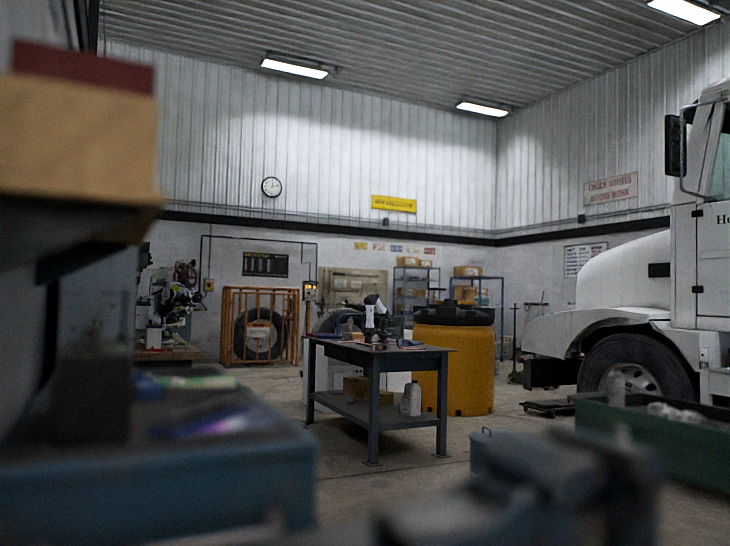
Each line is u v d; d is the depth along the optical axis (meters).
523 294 11.589
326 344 4.943
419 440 4.744
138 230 1.345
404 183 11.531
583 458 0.641
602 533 0.696
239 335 9.342
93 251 1.694
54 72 1.009
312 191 10.619
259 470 0.938
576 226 10.315
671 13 7.507
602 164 9.841
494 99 11.379
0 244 0.884
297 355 9.545
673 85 8.636
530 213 11.505
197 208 9.662
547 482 0.618
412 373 6.187
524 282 11.578
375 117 11.280
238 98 10.050
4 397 1.252
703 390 3.481
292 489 0.962
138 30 8.813
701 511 3.267
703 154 3.755
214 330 9.721
